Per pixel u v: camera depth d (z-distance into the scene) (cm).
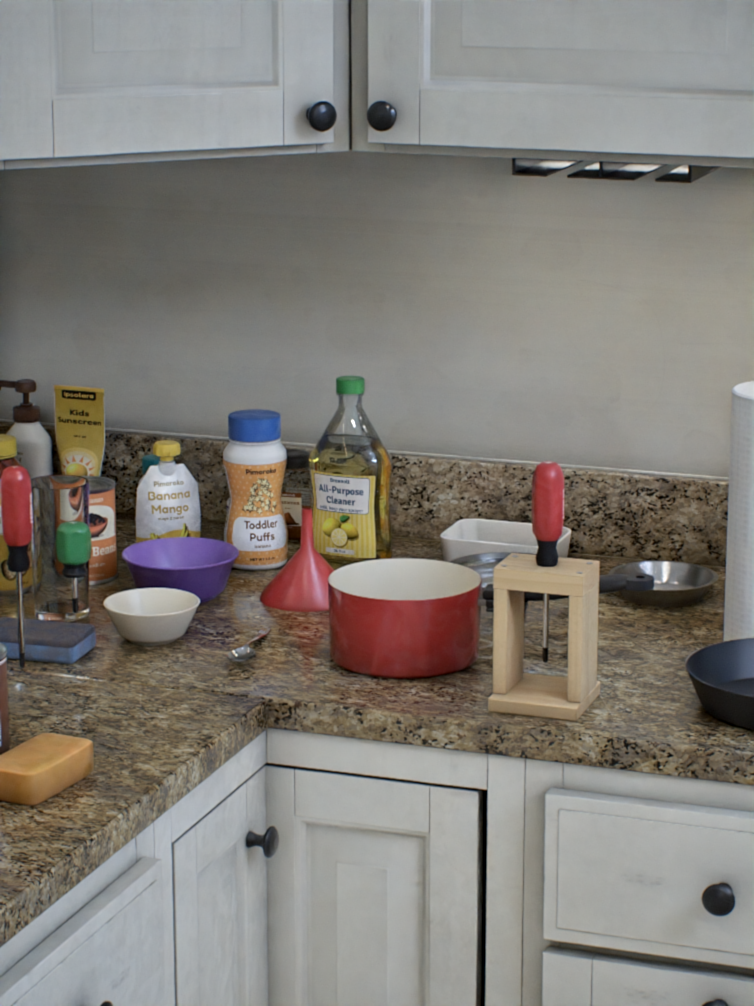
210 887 250.6
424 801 255.6
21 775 228.5
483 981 290.3
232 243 318.1
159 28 263.1
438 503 314.8
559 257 304.5
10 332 331.5
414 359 313.6
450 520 314.8
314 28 270.3
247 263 318.1
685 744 244.7
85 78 261.6
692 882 245.4
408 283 311.6
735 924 244.9
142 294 323.9
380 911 260.2
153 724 250.3
